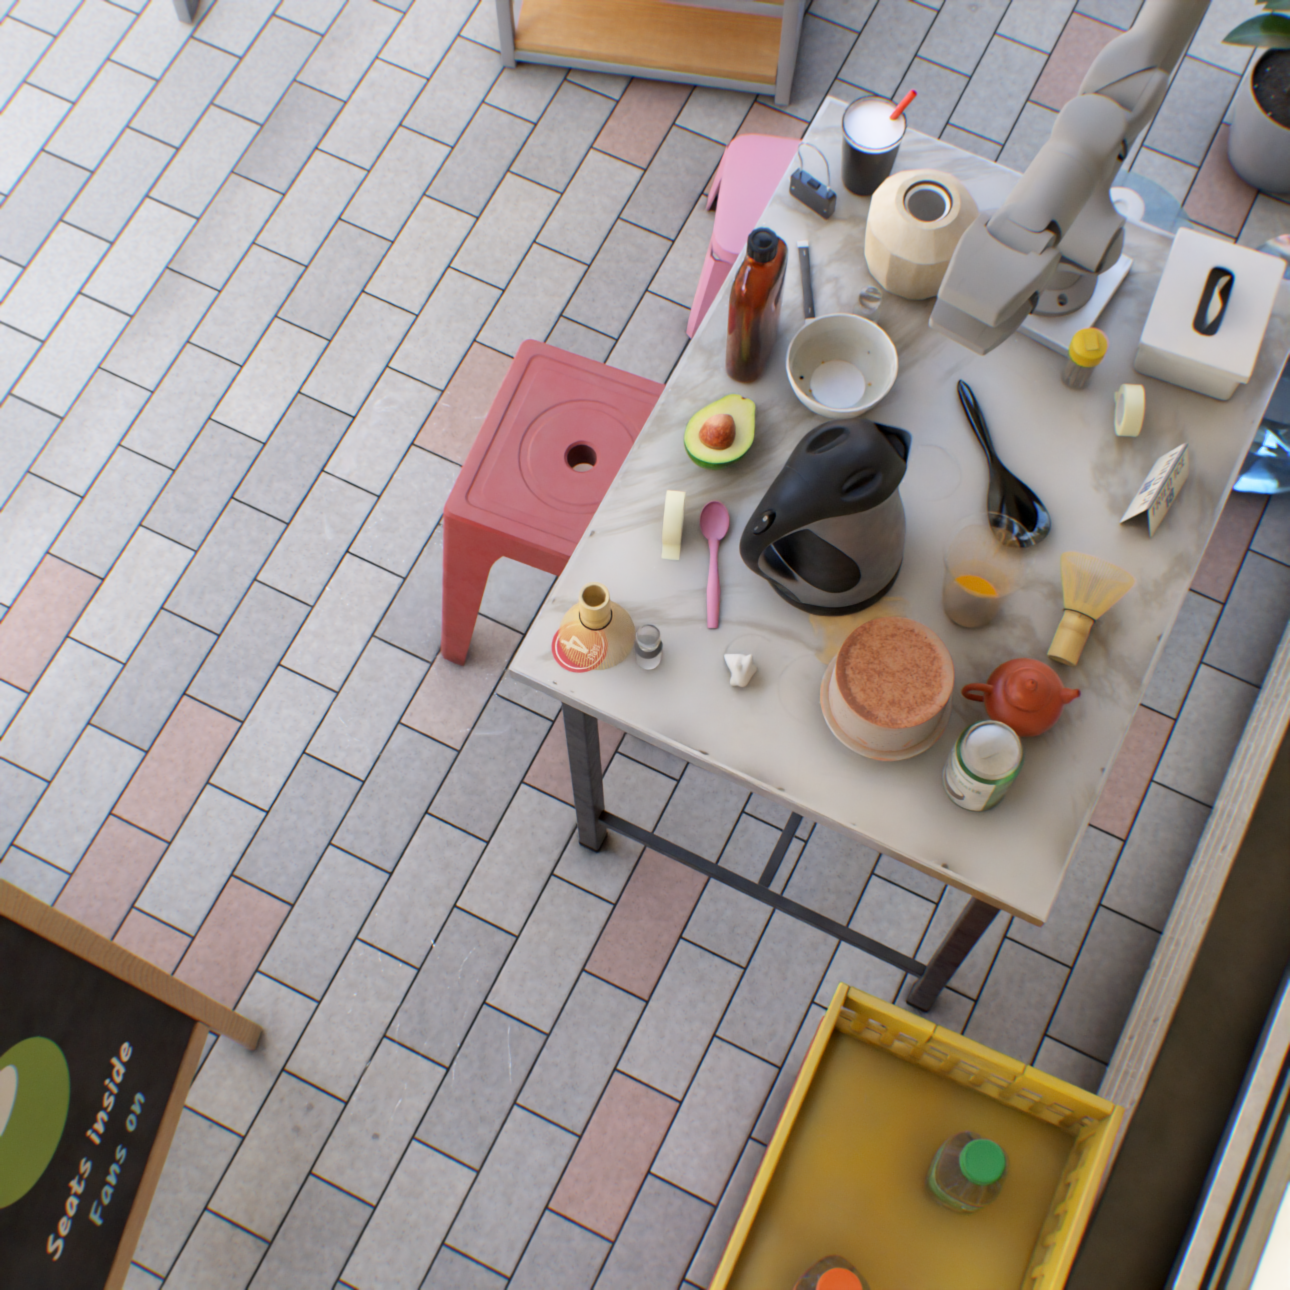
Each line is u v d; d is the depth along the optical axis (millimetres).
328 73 3142
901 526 1910
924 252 2041
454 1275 2460
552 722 2733
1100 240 1982
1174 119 3102
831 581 1911
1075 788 1922
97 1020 2191
